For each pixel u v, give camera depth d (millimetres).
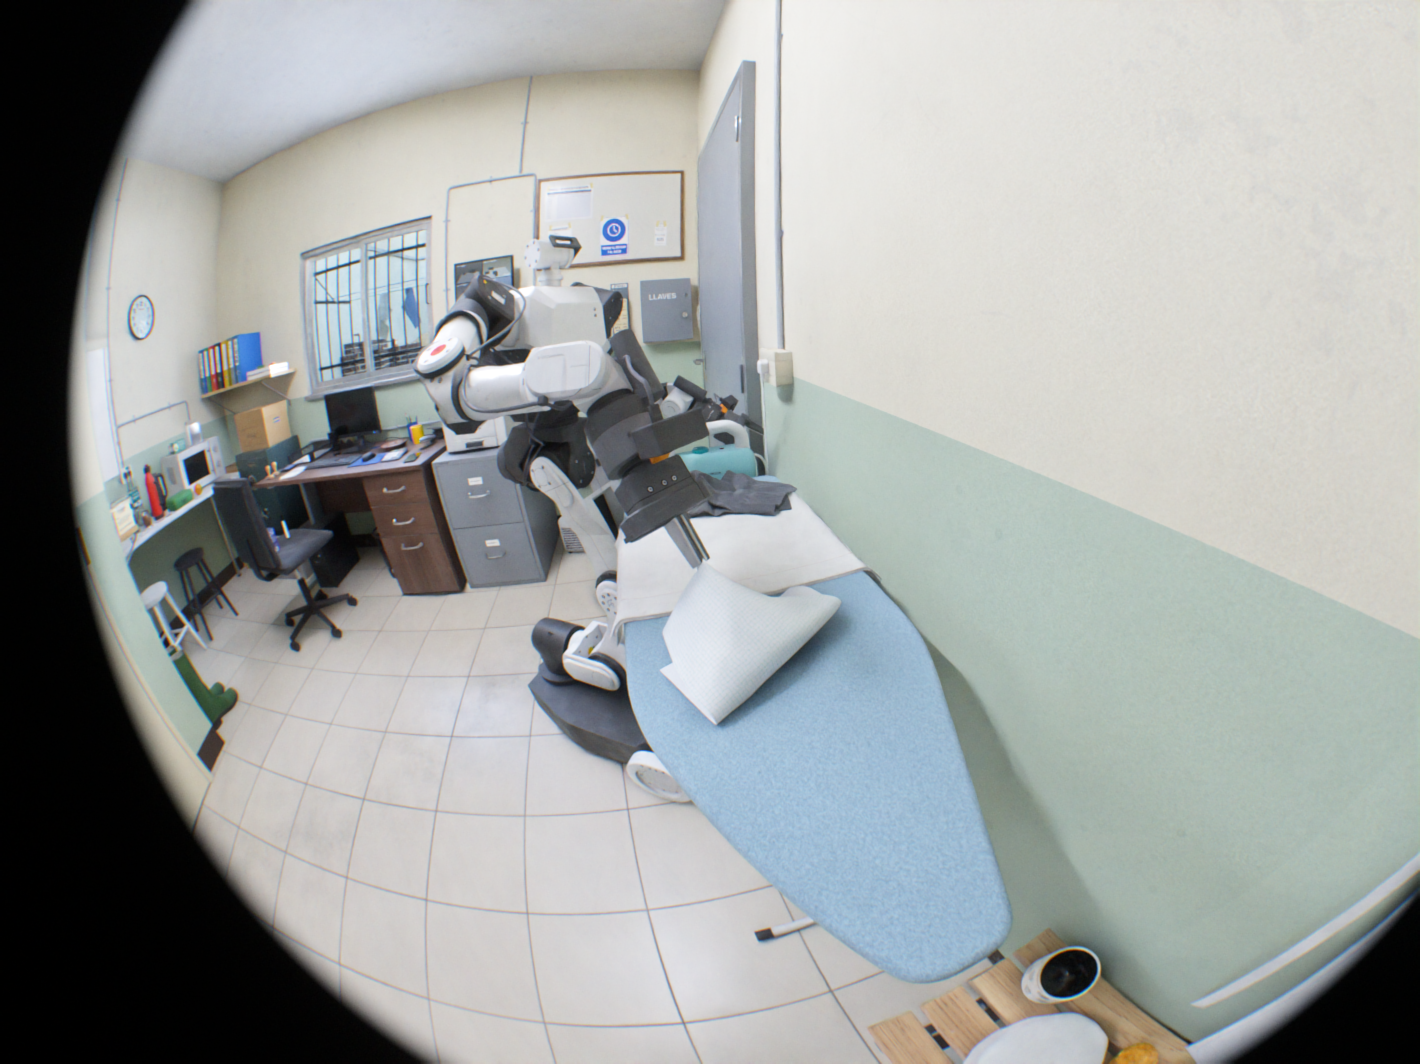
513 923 347
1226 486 227
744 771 304
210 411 841
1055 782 363
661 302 2381
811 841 236
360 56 789
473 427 497
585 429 467
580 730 937
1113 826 270
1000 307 432
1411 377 89
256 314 1119
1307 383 164
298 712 530
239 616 665
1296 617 161
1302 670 146
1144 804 245
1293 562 171
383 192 1515
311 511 1386
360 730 670
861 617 530
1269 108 138
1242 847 125
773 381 1058
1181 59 183
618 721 989
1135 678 291
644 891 576
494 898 393
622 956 372
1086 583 354
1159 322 270
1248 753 165
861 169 647
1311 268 149
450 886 354
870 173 625
